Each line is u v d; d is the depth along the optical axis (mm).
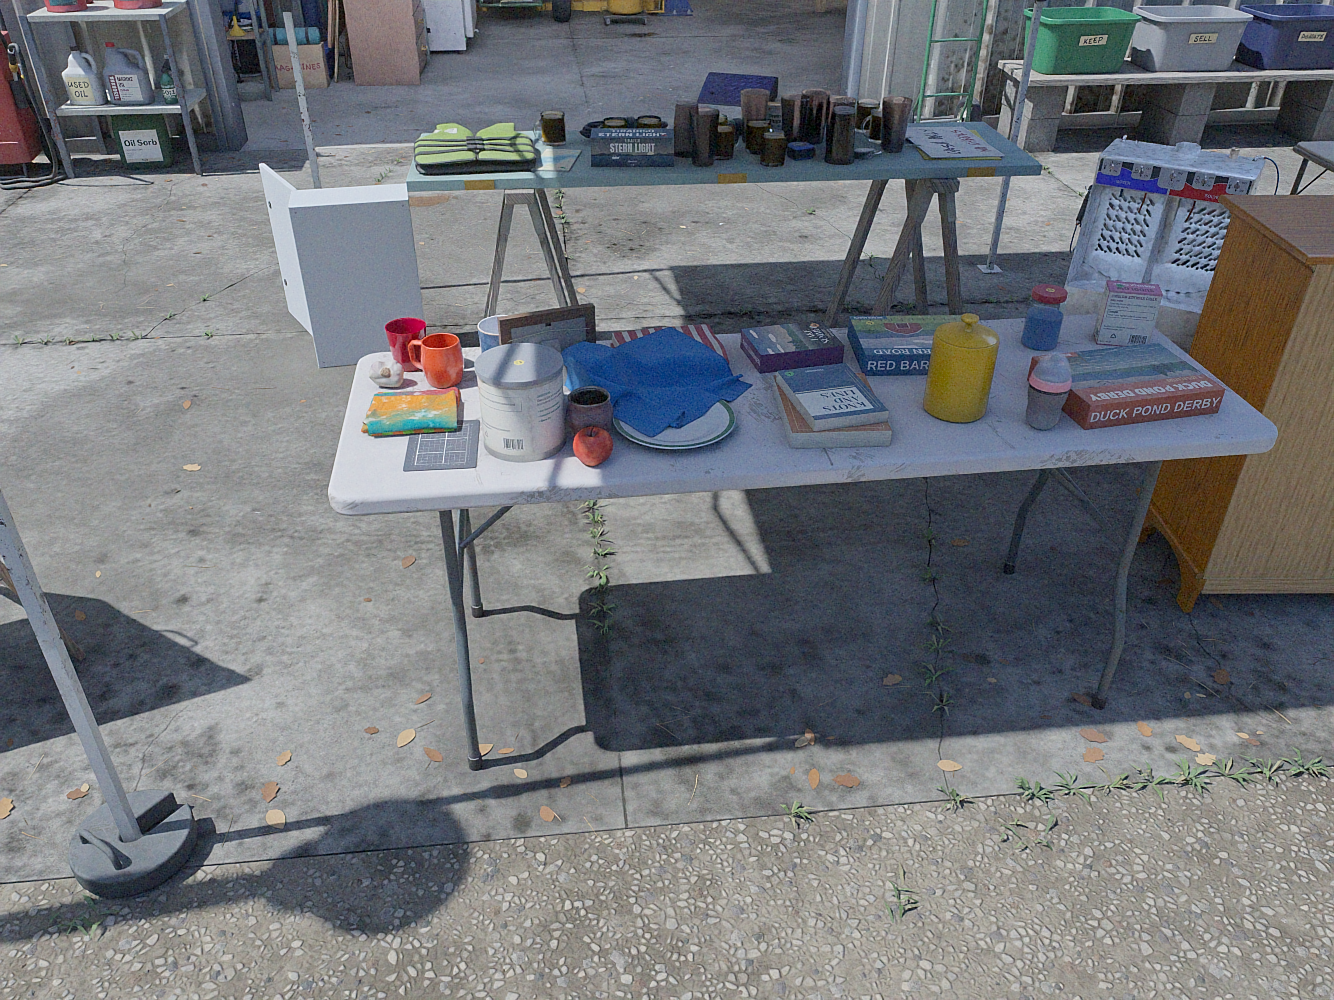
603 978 1912
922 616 2754
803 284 4611
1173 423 2097
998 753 2362
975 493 3239
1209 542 2659
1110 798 2260
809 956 1950
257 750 2359
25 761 2329
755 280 4647
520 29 9524
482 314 4331
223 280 4619
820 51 8773
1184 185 3245
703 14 10211
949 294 3685
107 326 4218
